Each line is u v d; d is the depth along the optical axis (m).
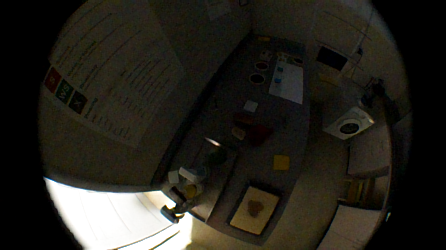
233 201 0.415
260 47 0.890
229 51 0.783
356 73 0.634
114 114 0.238
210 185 0.462
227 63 0.790
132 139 0.326
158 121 0.434
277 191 0.385
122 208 0.668
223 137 0.563
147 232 0.586
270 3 0.643
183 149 0.572
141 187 0.385
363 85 0.640
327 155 1.084
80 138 0.128
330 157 1.057
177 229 0.949
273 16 0.771
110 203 0.576
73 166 0.091
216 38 0.574
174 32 0.324
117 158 0.271
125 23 0.147
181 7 0.274
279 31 0.905
